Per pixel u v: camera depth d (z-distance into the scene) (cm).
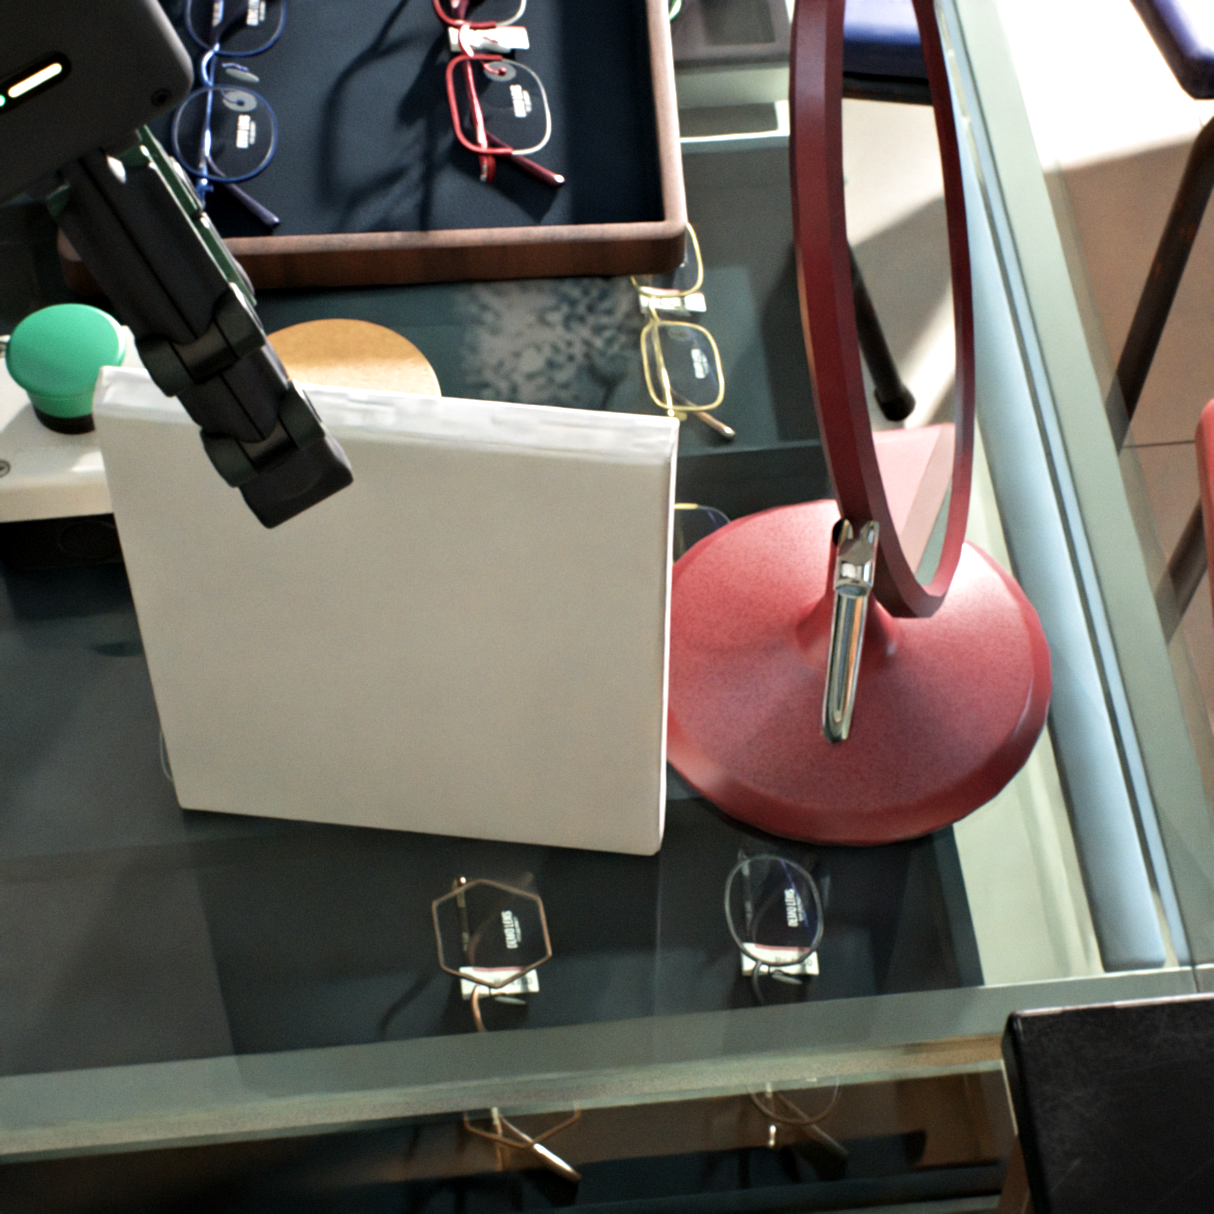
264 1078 88.8
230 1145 109.0
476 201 107.2
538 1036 89.6
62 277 133.6
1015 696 94.0
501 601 81.5
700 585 96.4
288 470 70.4
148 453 77.8
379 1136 109.2
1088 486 101.8
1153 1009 77.8
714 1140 109.1
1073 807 96.4
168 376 65.7
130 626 122.5
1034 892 116.8
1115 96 236.9
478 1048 89.4
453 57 111.5
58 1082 88.7
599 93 110.4
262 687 86.4
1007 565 209.9
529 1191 107.9
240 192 107.0
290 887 115.3
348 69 111.1
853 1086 110.4
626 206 107.0
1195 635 206.4
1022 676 94.5
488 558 79.9
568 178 107.8
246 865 115.9
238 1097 88.4
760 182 136.8
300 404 69.0
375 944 113.8
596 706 85.2
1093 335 222.3
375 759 89.0
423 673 84.8
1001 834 118.3
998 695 93.9
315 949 113.7
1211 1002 78.0
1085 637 100.3
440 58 111.4
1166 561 210.1
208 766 90.5
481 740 87.4
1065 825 197.5
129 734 119.4
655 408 129.2
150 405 76.8
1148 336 196.7
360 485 77.9
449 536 79.3
